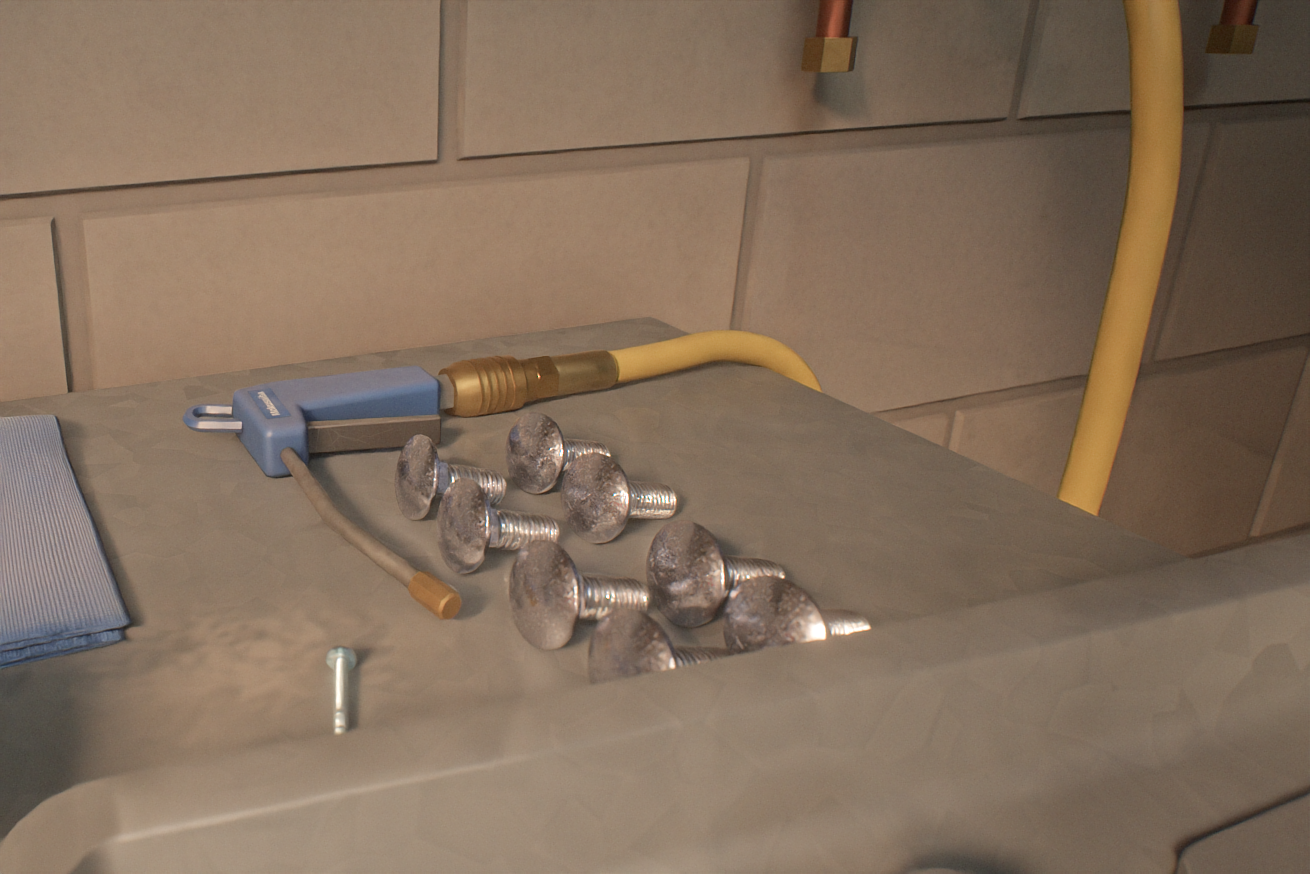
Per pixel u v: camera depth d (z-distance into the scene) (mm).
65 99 431
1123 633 203
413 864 174
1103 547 291
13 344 459
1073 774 201
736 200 545
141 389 452
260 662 257
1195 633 208
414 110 477
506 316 527
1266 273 696
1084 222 627
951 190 586
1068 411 679
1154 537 756
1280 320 718
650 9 495
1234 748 206
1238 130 641
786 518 317
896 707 192
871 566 287
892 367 618
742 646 240
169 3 430
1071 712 203
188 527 328
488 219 506
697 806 185
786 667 196
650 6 494
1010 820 192
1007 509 315
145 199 459
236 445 389
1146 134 351
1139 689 206
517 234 513
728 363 454
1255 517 797
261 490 351
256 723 235
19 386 466
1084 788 198
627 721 183
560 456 327
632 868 182
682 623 261
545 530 297
